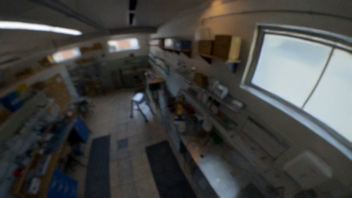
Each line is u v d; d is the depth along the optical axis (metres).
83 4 0.702
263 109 0.840
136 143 2.305
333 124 0.336
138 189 1.425
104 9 1.024
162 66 3.532
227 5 0.840
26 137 0.772
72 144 1.803
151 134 2.583
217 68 1.306
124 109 3.464
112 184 1.417
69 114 1.781
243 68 0.953
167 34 2.537
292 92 0.628
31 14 0.364
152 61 4.397
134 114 3.255
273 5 0.479
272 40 0.670
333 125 0.335
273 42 0.668
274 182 0.730
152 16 1.808
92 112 3.112
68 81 2.390
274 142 0.753
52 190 0.631
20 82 0.777
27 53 1.423
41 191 0.489
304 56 0.474
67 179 0.984
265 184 0.822
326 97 0.379
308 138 0.470
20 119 0.725
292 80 0.609
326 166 0.296
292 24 0.425
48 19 0.645
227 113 1.321
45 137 1.114
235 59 0.929
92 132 2.428
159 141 2.405
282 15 0.458
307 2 0.271
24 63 1.993
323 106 0.405
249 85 1.023
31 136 0.785
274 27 0.601
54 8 0.407
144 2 1.051
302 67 0.511
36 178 0.572
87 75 3.947
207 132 1.619
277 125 0.722
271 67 0.758
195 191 1.444
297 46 0.500
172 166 1.865
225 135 1.434
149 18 1.958
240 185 0.882
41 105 1.179
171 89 3.264
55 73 1.795
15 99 0.600
